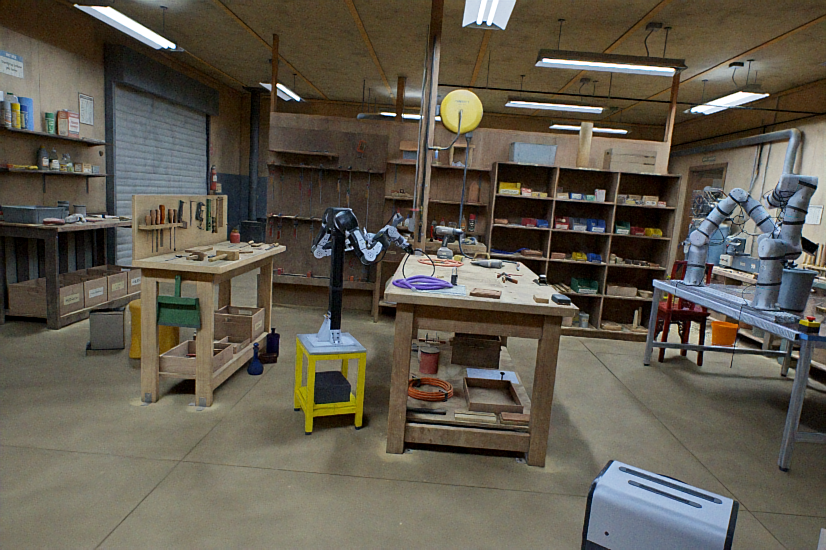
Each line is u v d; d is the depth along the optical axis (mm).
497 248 5881
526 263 5898
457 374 3585
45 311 4466
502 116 9517
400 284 2754
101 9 4168
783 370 4747
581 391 3950
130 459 2523
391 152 5762
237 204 9753
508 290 2944
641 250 5840
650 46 5045
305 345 2945
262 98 9587
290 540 2038
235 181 9567
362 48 5924
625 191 5746
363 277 5967
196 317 3064
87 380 3425
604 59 4478
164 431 2825
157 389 3177
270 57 6689
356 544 2045
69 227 4400
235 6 4838
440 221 5863
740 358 5258
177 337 4032
